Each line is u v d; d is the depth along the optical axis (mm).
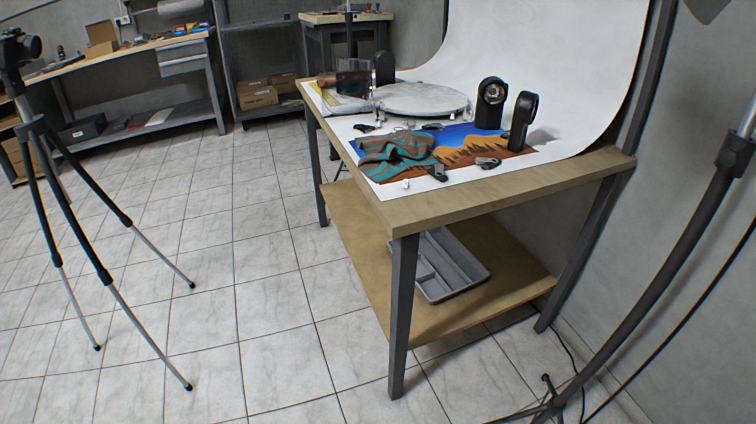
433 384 983
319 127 2735
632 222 760
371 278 1049
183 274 1254
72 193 1997
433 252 1138
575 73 776
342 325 1188
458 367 1030
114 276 1346
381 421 885
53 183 612
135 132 2404
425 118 869
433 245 1164
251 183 2036
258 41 3029
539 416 674
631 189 748
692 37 492
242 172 2158
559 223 1038
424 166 648
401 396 944
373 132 793
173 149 2531
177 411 866
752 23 360
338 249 1534
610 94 687
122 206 1844
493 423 711
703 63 486
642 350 752
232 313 1220
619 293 828
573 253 897
